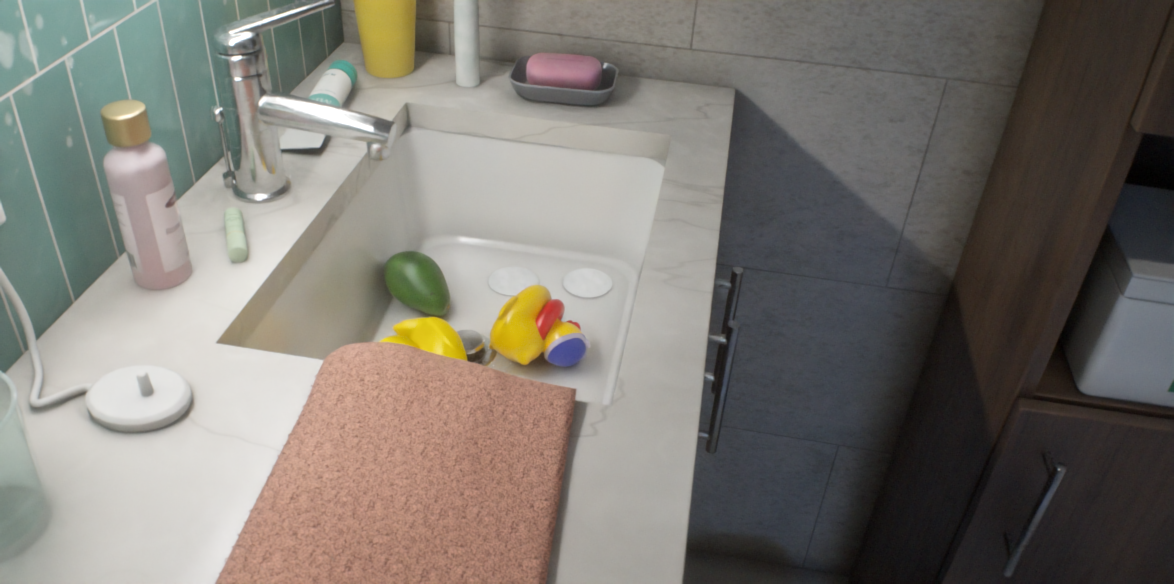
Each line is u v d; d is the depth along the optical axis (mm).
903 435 1378
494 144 1074
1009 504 1008
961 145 1131
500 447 623
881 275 1255
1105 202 812
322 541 552
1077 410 933
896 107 1119
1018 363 951
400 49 1092
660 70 1145
